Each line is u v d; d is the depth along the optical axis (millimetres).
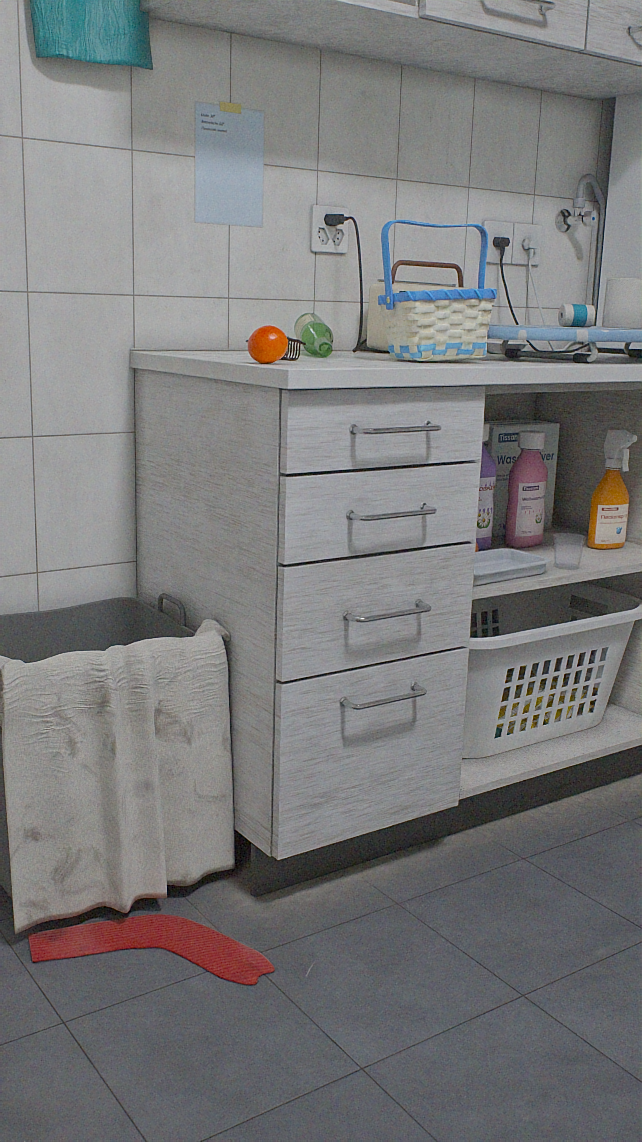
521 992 1620
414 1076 1437
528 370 1835
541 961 1699
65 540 2009
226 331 2104
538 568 2068
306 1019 1546
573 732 2315
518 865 1993
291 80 2067
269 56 2031
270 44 2027
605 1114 1377
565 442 2524
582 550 2305
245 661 1790
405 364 1780
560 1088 1422
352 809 1850
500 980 1648
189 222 2012
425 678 1880
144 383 1985
